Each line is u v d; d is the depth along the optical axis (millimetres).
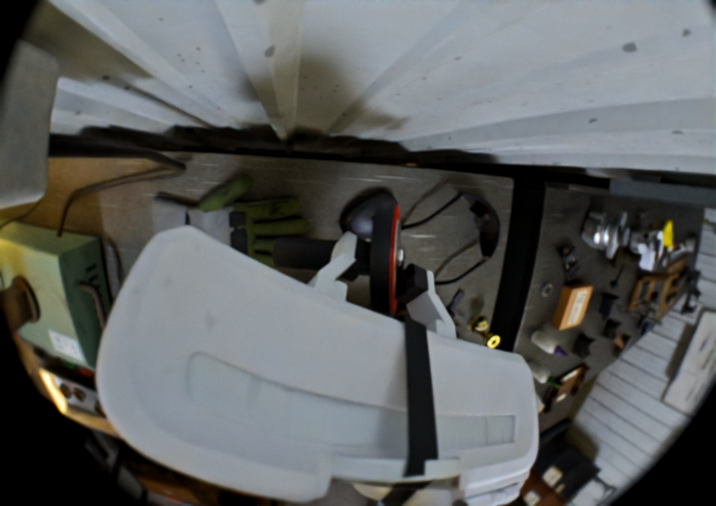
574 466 1565
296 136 574
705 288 1220
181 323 61
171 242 74
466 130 323
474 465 71
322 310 93
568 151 384
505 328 680
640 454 1116
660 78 83
